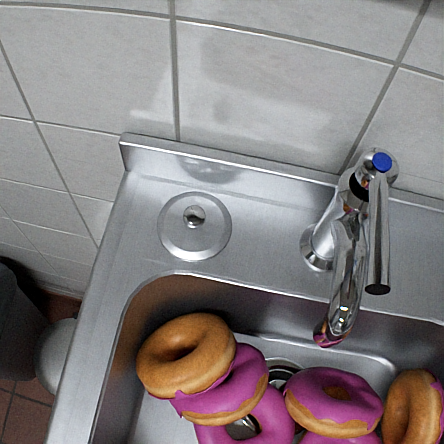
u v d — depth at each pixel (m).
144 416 0.444
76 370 0.344
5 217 0.695
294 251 0.399
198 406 0.379
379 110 0.307
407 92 0.284
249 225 0.408
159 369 0.378
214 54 0.295
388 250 0.239
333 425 0.364
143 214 0.408
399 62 0.263
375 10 0.232
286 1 0.242
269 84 0.311
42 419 1.095
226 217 0.403
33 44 0.314
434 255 0.403
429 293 0.387
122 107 0.370
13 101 0.389
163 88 0.338
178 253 0.387
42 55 0.325
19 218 0.680
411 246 0.406
